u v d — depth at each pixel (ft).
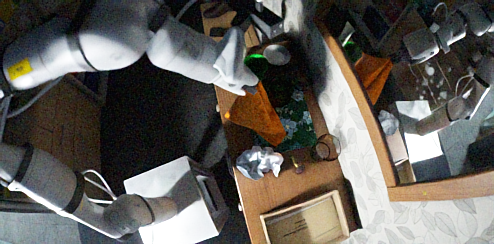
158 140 4.911
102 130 4.951
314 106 2.282
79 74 4.107
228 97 2.298
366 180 1.576
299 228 1.763
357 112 1.572
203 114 5.201
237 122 2.082
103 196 4.088
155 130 5.009
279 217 1.812
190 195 2.203
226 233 4.147
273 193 1.925
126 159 4.691
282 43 2.617
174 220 2.082
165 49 0.734
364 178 1.606
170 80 5.565
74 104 3.721
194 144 4.907
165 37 0.729
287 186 1.952
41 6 3.049
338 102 1.854
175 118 5.144
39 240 3.395
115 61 0.555
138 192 2.178
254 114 1.831
